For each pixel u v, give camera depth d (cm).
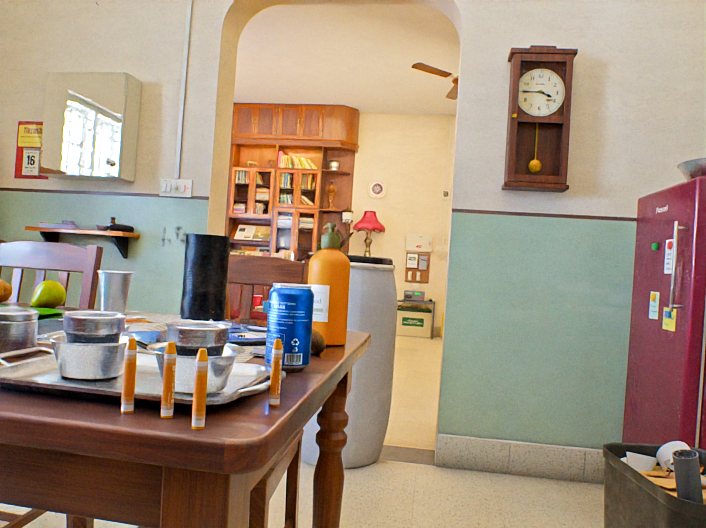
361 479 234.5
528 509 213.9
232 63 292.4
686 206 181.2
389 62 591.5
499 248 254.2
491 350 254.0
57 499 53.9
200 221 275.1
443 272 774.0
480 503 217.1
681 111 243.6
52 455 54.0
